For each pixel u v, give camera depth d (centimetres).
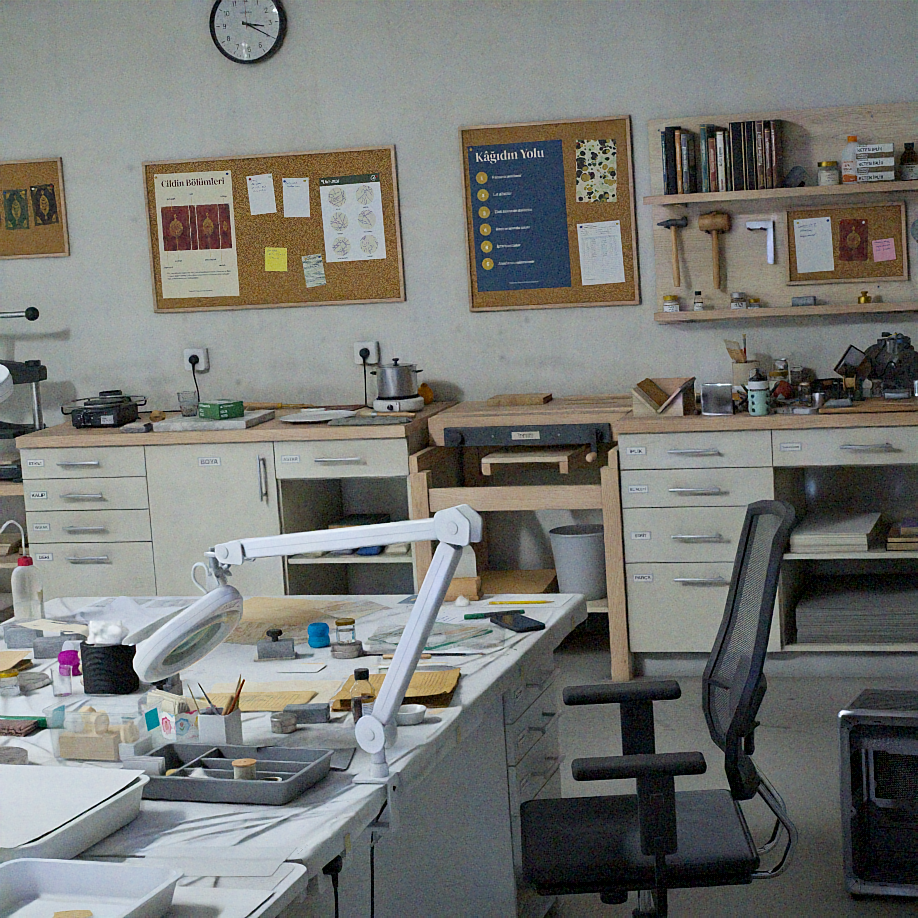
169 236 852.6
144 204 854.8
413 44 815.6
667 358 806.9
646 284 804.9
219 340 854.7
